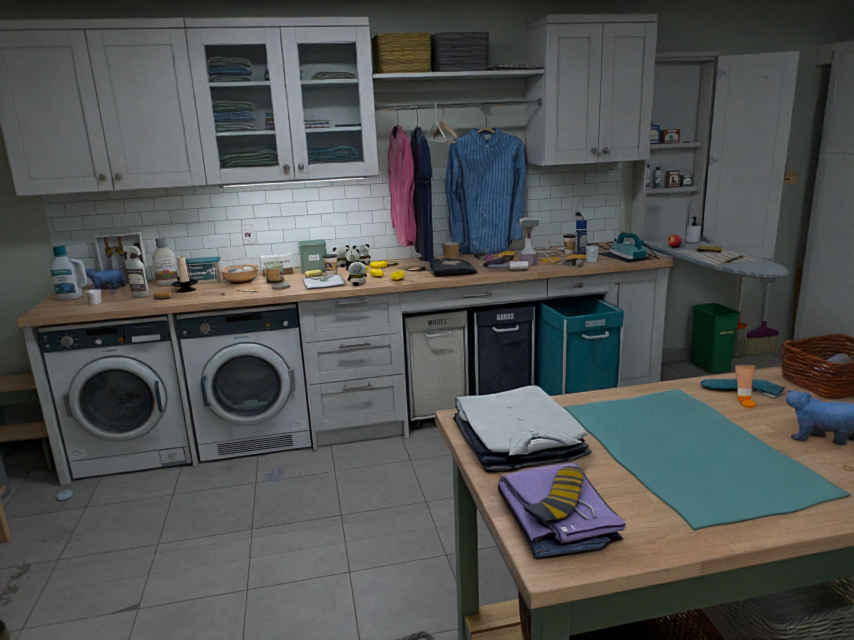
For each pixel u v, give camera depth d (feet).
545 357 12.143
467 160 12.474
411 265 12.376
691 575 4.074
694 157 13.702
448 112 12.393
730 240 13.608
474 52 11.282
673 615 6.138
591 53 11.571
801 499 4.605
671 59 12.595
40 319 9.865
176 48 10.151
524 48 12.351
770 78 12.513
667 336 14.926
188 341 10.689
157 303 10.399
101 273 11.311
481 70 11.423
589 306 12.489
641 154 12.335
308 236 12.481
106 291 11.332
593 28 11.450
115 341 10.418
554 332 11.619
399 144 11.308
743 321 15.259
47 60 9.851
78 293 10.902
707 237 13.720
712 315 13.960
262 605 7.948
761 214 13.277
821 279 14.174
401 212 11.732
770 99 12.618
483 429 5.469
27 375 11.812
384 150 12.343
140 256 11.809
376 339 11.275
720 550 4.134
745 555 4.124
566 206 13.438
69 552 9.113
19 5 10.446
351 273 10.976
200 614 7.842
